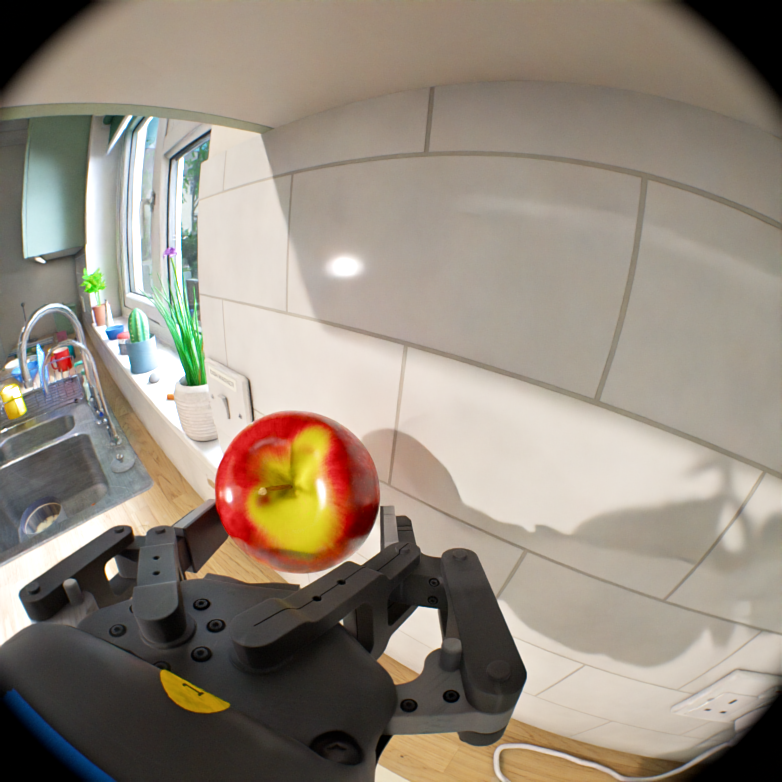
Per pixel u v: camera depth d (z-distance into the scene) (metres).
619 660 0.143
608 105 0.074
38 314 0.419
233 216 0.222
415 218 0.143
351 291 0.179
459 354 0.154
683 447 0.102
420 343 0.165
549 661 0.181
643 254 0.092
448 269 0.143
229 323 0.269
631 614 0.133
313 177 0.167
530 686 0.203
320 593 0.068
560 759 0.175
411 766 0.191
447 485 0.185
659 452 0.109
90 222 0.871
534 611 0.176
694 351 0.090
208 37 0.058
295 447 0.127
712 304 0.080
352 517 0.121
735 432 0.084
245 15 0.050
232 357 0.283
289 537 0.113
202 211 0.248
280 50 0.077
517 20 0.050
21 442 0.552
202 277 0.278
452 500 0.186
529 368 0.136
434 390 0.169
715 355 0.084
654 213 0.083
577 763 0.163
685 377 0.095
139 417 0.732
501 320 0.137
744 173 0.051
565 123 0.088
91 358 0.521
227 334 0.276
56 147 0.616
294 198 0.180
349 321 0.187
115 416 0.731
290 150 0.169
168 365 0.681
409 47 0.078
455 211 0.131
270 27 0.060
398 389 0.183
